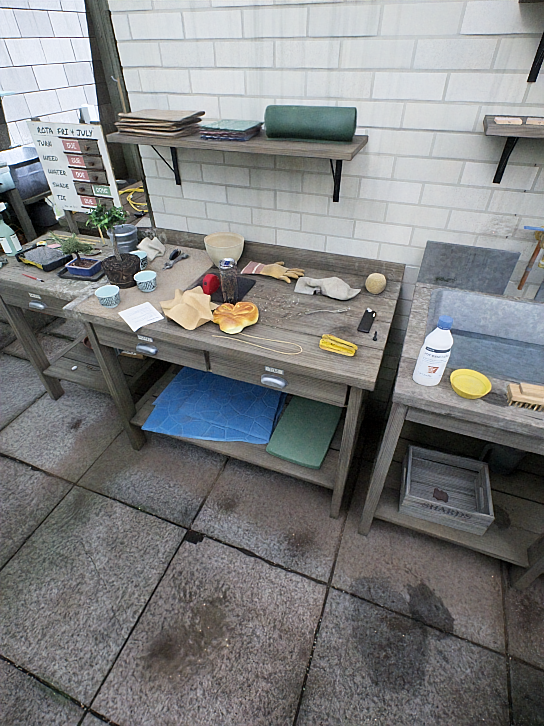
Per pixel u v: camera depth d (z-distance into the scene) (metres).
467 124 1.155
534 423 0.927
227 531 1.609
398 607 1.388
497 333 1.423
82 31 4.062
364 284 1.474
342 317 1.303
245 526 1.625
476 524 1.384
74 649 1.304
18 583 1.464
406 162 1.275
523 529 1.434
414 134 1.220
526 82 1.055
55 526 1.634
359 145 1.154
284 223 1.563
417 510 1.435
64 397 2.224
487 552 1.371
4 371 2.406
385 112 1.211
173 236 1.738
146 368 2.074
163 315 1.326
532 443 0.999
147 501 1.717
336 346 1.152
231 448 1.664
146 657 1.285
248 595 1.423
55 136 1.635
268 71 1.259
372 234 1.460
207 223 1.691
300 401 1.841
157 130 1.303
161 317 1.315
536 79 1.038
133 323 1.285
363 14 1.089
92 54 4.231
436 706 1.182
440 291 1.406
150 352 1.357
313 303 1.375
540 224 1.246
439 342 0.939
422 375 1.011
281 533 1.600
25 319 1.901
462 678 1.233
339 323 1.276
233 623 1.356
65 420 2.089
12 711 1.185
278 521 1.640
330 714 1.171
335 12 1.108
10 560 1.531
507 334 1.412
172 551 1.549
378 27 1.097
